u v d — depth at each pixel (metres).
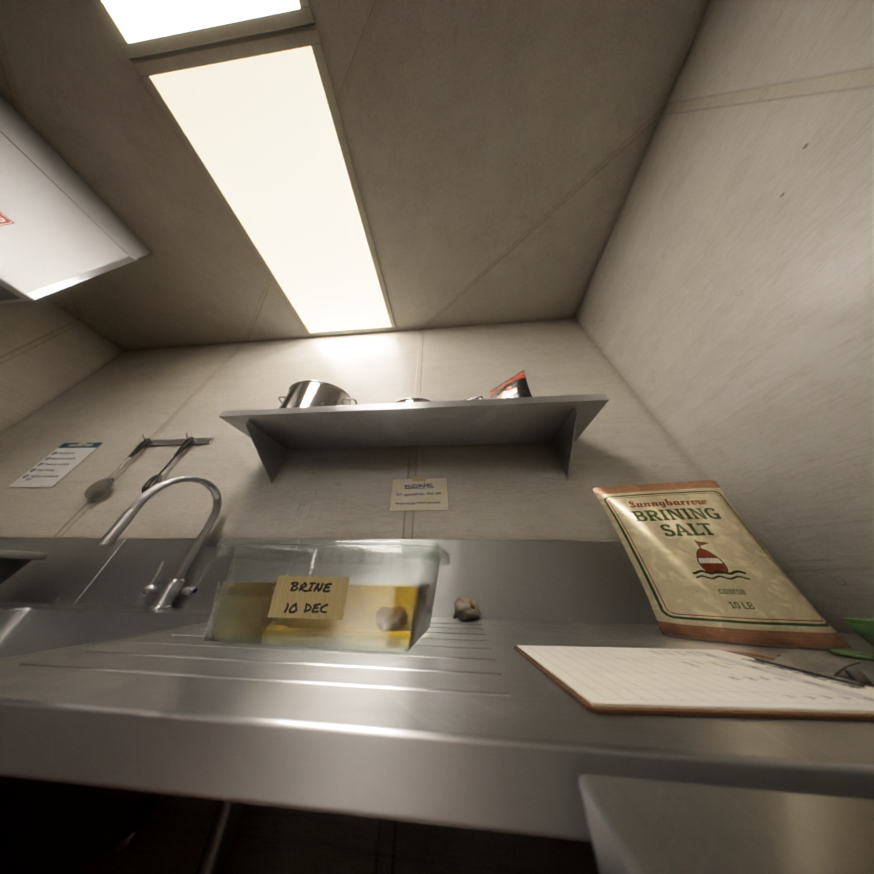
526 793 0.151
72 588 0.801
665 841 0.102
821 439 0.581
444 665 0.301
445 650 0.363
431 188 1.121
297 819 0.488
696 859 0.096
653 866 0.093
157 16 0.780
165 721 0.186
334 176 1.086
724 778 0.148
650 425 1.030
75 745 0.182
